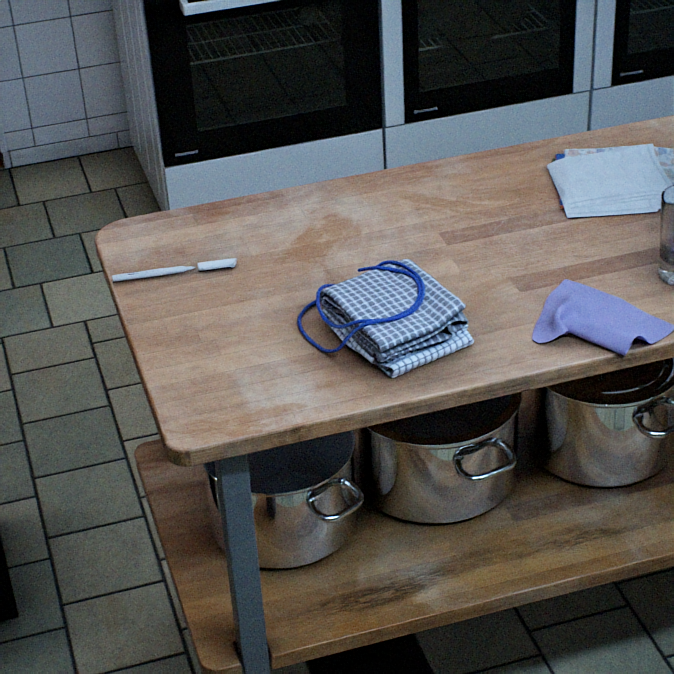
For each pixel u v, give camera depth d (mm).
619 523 2471
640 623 2847
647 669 2749
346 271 2306
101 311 3827
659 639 2808
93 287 3923
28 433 3421
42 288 3935
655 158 2526
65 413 3478
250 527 2123
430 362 2098
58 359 3659
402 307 2101
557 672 2753
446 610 2327
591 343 2117
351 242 2376
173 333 2189
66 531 3138
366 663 2799
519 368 2076
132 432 3406
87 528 3146
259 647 2254
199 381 2087
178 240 2407
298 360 2117
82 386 3562
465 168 2560
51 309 3846
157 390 2075
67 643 2874
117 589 2988
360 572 2405
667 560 2413
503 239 2361
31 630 2906
